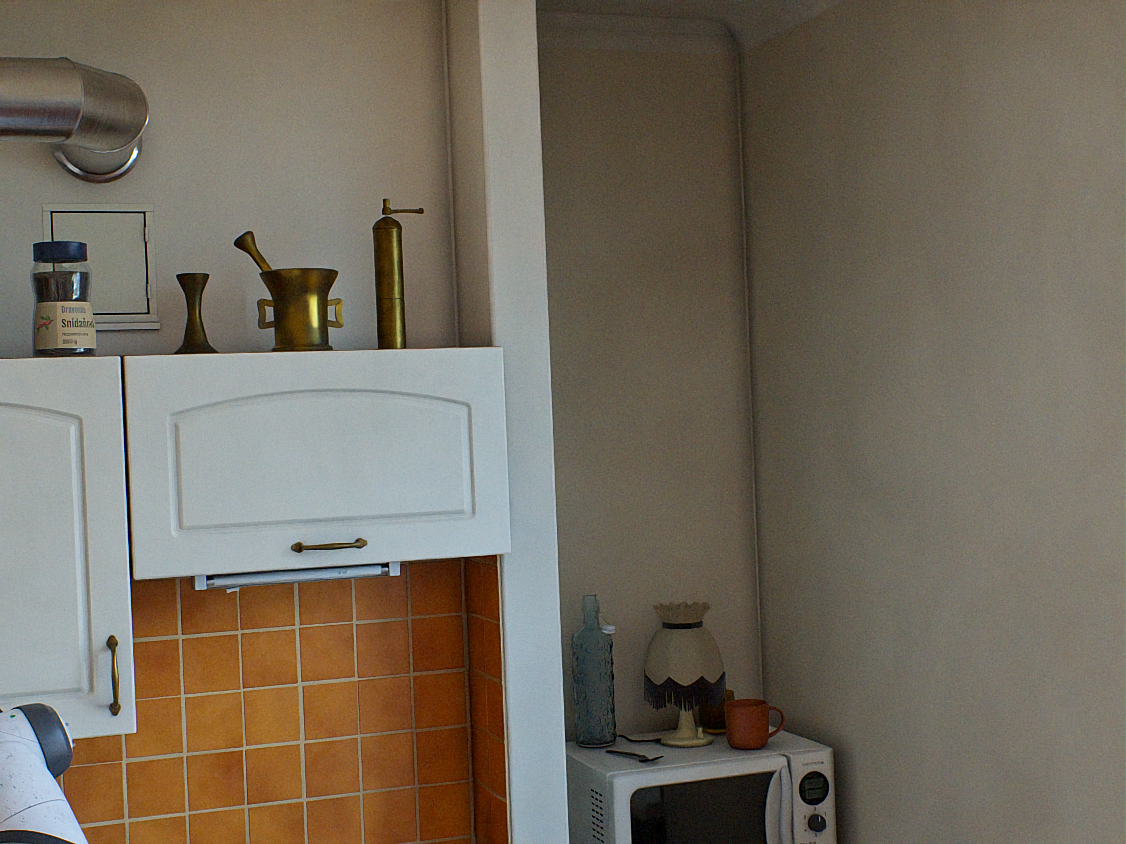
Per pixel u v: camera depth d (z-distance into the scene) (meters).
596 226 3.587
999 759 2.874
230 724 2.832
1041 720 2.757
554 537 2.830
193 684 2.811
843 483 3.342
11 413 2.426
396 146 2.941
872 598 3.254
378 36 2.930
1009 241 2.785
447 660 2.965
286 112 2.873
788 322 3.533
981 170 2.852
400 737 2.935
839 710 3.396
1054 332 2.682
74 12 2.752
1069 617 2.676
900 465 3.137
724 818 3.265
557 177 3.557
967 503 2.934
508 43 2.803
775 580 3.639
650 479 3.629
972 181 2.878
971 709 2.949
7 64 2.429
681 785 3.233
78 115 2.461
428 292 2.960
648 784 3.191
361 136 2.919
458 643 2.972
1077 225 2.616
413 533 2.633
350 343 2.911
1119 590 2.557
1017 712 2.819
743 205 3.707
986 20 2.820
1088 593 2.628
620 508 3.605
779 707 3.647
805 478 3.491
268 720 2.855
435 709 2.957
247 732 2.842
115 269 2.774
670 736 3.454
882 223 3.161
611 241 3.599
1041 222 2.702
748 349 3.711
